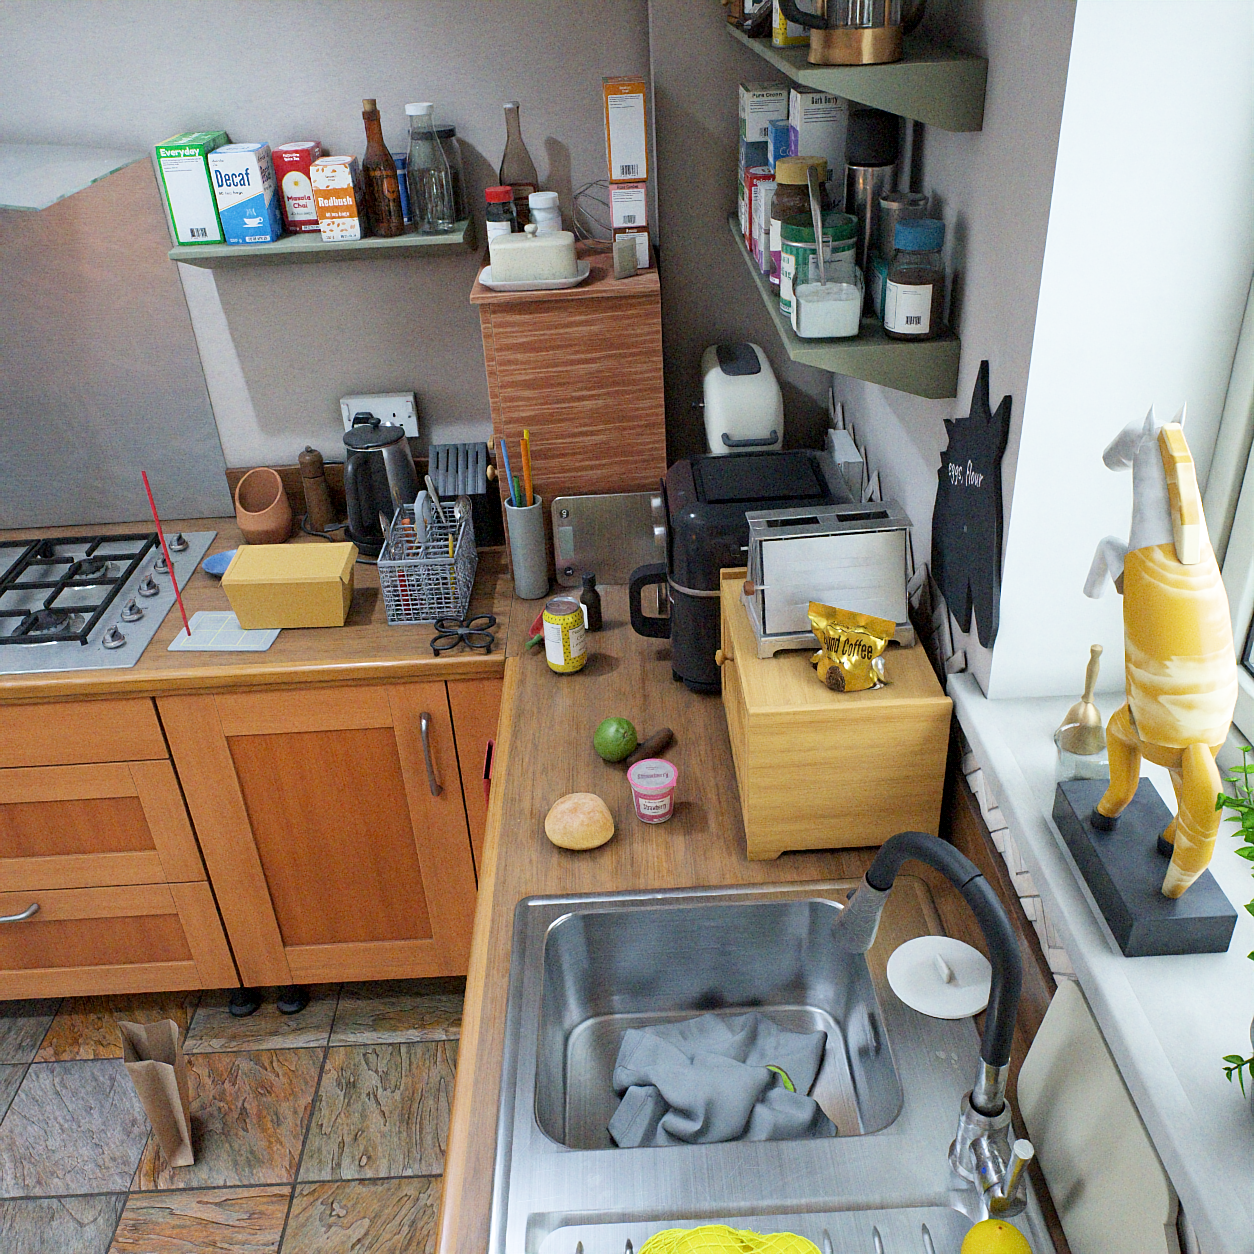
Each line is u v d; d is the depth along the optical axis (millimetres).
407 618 2066
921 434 1588
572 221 2114
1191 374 1161
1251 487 1152
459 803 2127
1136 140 1049
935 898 1419
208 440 2399
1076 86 1025
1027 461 1205
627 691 1839
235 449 2415
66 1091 2344
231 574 2009
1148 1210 923
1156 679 948
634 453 2053
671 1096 1332
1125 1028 949
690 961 1465
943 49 1338
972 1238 993
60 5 1998
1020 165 1150
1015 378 1198
